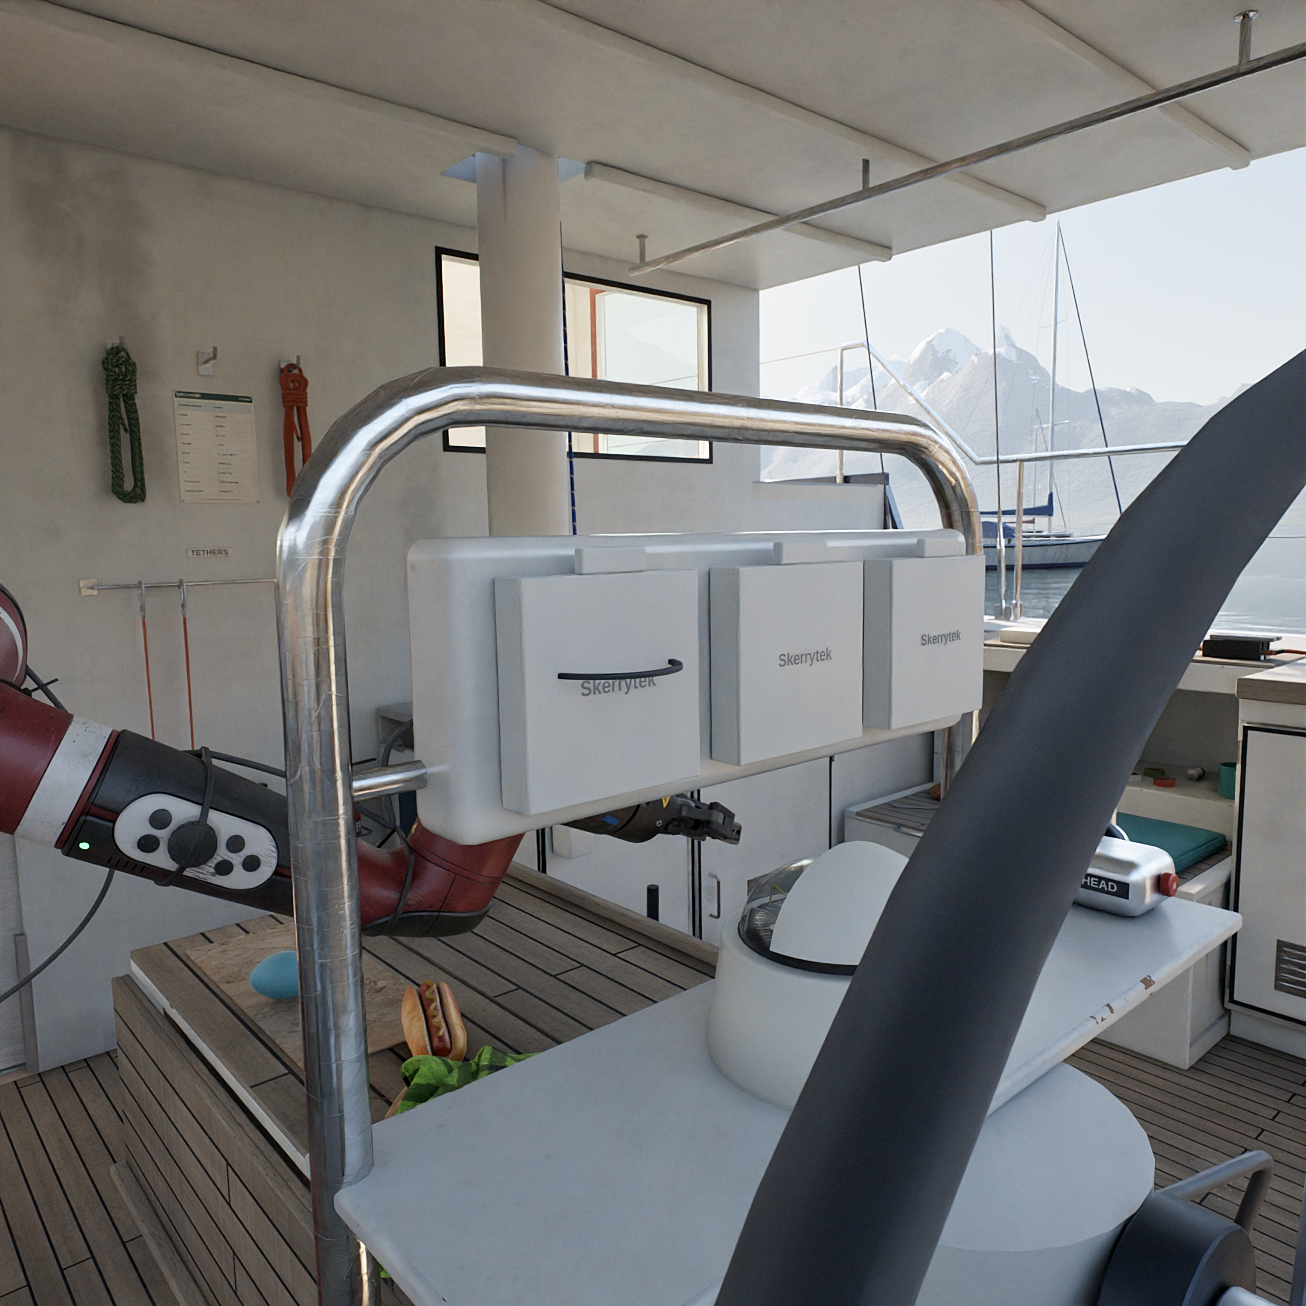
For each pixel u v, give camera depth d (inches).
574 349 191.22
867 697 27.78
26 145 92.58
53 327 95.10
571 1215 18.79
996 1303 18.62
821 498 171.62
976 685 29.97
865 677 27.77
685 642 21.89
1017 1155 21.29
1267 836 95.60
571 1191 19.48
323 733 18.69
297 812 18.85
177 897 106.57
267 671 111.07
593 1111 22.18
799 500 167.89
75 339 96.38
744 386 157.18
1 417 92.92
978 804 7.48
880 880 22.90
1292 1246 72.13
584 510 138.34
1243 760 96.55
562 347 104.41
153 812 26.53
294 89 82.01
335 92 84.25
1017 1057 24.12
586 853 95.62
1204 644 111.97
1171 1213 19.15
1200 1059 97.61
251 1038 46.39
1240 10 74.75
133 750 26.97
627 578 20.66
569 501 136.53
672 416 23.84
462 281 174.40
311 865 18.92
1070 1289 18.73
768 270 146.20
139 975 55.41
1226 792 111.13
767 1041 22.41
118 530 100.12
